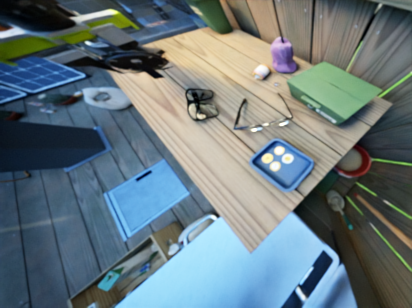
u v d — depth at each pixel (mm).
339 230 591
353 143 296
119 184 929
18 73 1251
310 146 290
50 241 763
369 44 294
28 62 1258
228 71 421
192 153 276
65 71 1395
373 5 230
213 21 485
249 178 252
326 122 325
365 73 371
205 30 565
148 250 715
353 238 570
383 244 457
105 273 636
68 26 177
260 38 581
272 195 238
